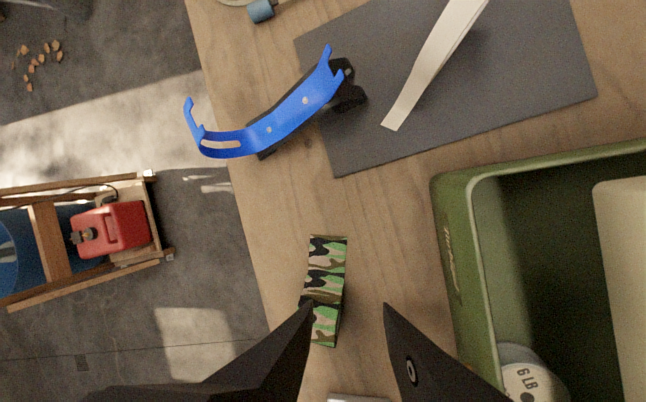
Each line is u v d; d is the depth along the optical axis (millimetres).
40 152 1748
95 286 1699
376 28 262
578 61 220
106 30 1510
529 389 222
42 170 1756
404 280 277
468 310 192
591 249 227
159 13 1399
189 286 1484
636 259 108
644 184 103
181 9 1359
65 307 1798
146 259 1441
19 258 1205
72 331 1797
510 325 249
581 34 221
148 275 1564
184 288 1495
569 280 233
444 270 254
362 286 290
